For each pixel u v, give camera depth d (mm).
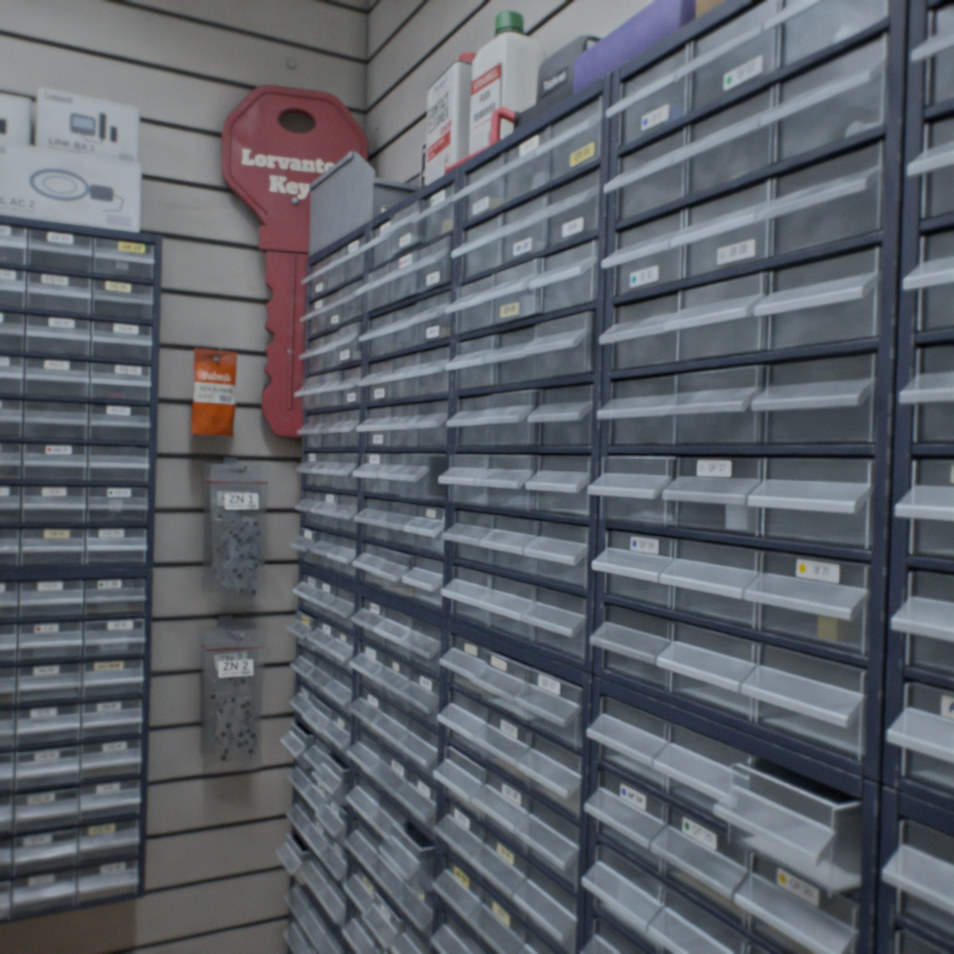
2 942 1556
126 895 1509
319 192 1586
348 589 1414
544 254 924
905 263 552
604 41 872
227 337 1708
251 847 1752
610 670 815
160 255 1506
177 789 1685
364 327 1376
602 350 832
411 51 1622
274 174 1689
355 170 1434
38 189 1422
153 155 1639
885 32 577
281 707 1773
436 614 1130
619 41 849
